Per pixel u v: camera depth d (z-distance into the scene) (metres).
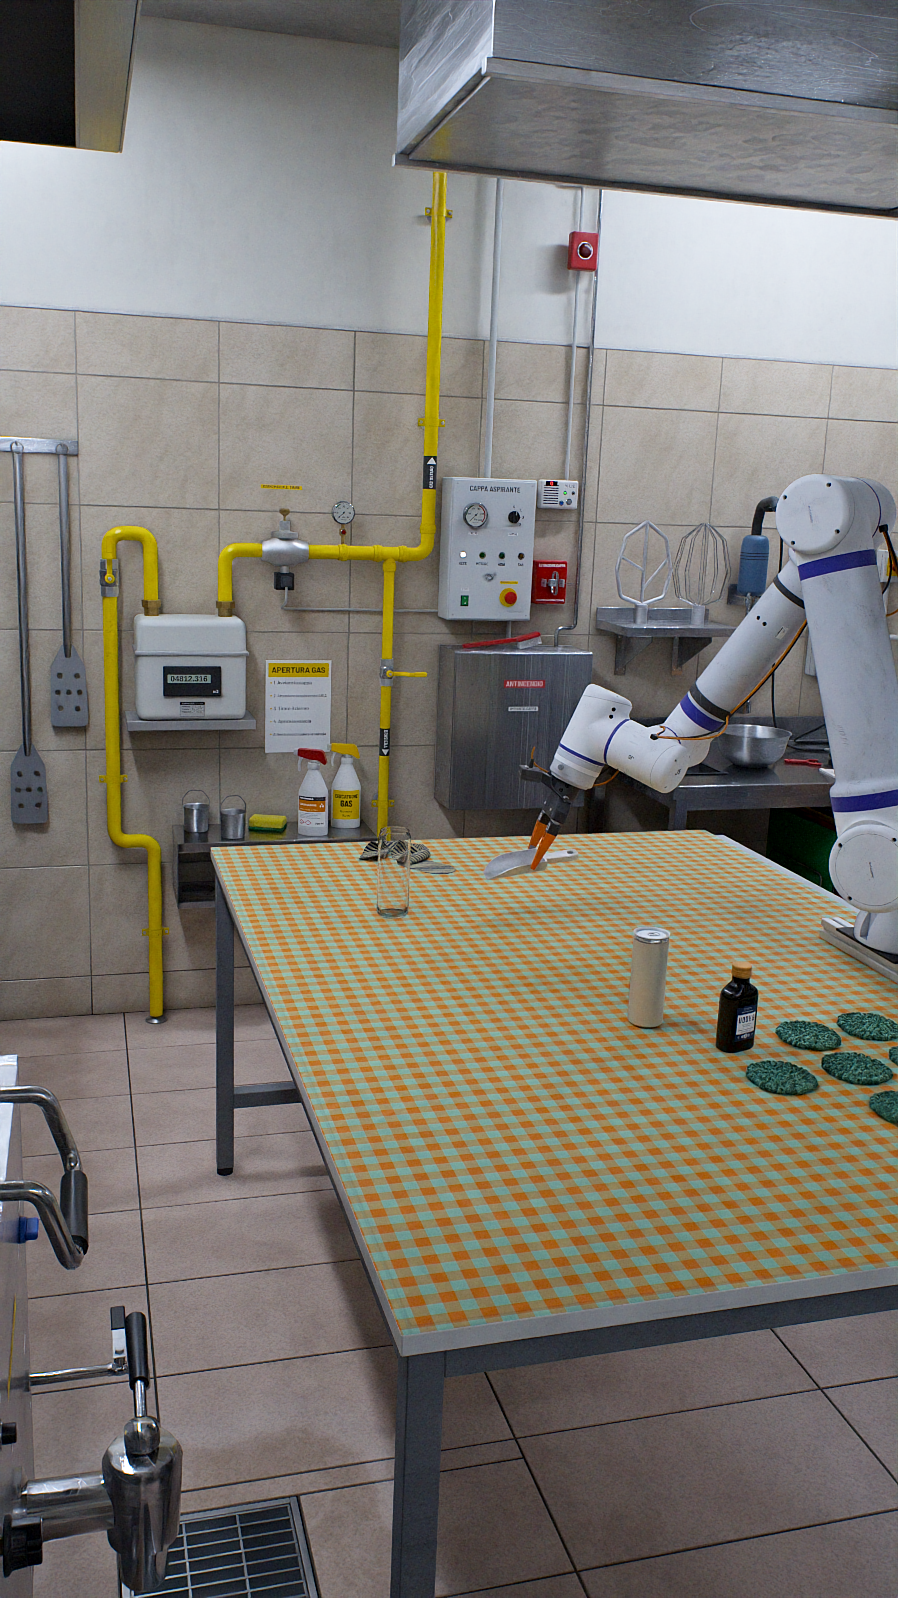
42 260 3.673
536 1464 2.310
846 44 2.375
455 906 2.715
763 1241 1.511
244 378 3.880
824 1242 1.514
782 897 2.865
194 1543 2.132
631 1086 1.903
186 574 3.965
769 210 4.191
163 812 4.112
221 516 3.953
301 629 4.095
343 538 3.984
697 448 4.302
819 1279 1.447
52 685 3.901
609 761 2.548
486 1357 1.363
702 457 4.314
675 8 2.281
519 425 4.129
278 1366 2.544
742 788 3.837
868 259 4.317
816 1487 2.281
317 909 2.662
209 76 3.678
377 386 3.986
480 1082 1.897
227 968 3.124
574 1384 2.524
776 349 4.304
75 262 3.696
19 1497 1.478
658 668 4.446
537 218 4.005
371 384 3.980
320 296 3.891
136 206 3.705
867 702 2.200
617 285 4.117
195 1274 2.833
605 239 4.074
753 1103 1.863
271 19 3.584
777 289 4.258
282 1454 2.311
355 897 2.751
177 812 4.124
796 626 2.443
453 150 2.776
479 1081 1.900
